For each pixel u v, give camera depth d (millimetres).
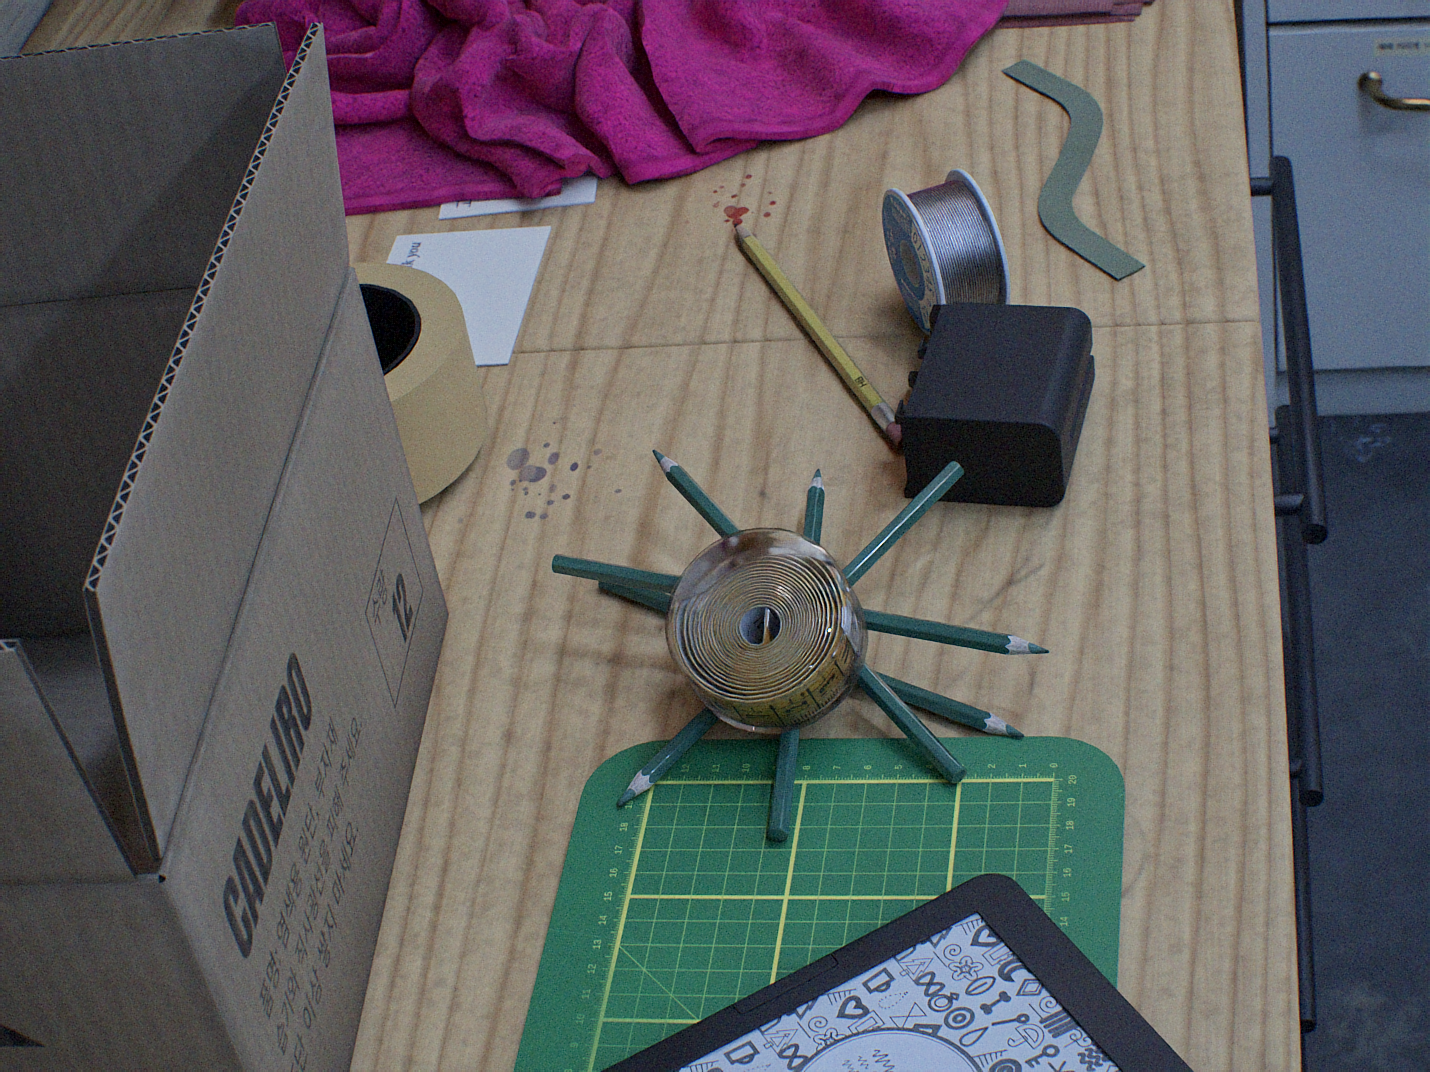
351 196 1159
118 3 1284
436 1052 769
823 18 1204
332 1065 748
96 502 901
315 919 744
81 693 917
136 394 869
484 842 836
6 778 600
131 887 629
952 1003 741
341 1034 759
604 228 1113
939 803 815
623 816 832
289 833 727
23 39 1225
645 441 991
